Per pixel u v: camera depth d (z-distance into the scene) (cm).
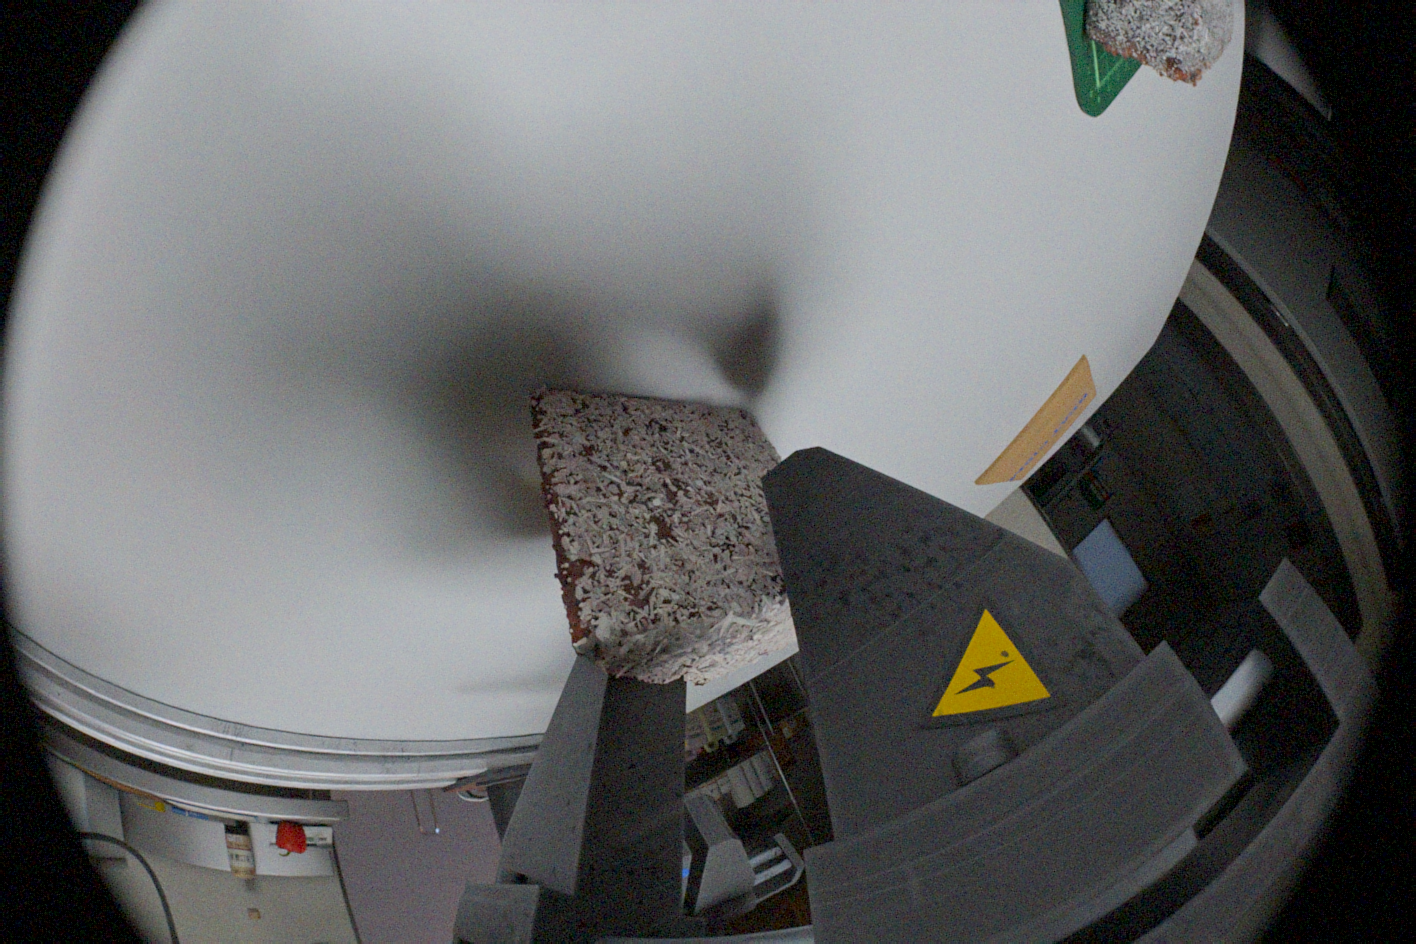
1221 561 150.0
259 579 8.4
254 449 6.1
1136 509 242.3
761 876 16.6
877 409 16.2
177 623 7.0
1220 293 57.7
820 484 7.4
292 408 6.2
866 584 5.2
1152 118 7.8
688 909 14.4
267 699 13.3
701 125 6.2
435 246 5.9
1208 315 64.4
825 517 6.7
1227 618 134.1
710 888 13.5
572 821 5.8
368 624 12.7
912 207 9.2
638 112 5.7
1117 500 256.1
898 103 6.8
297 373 5.8
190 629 7.6
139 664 6.1
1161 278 22.3
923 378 15.9
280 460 6.7
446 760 27.9
